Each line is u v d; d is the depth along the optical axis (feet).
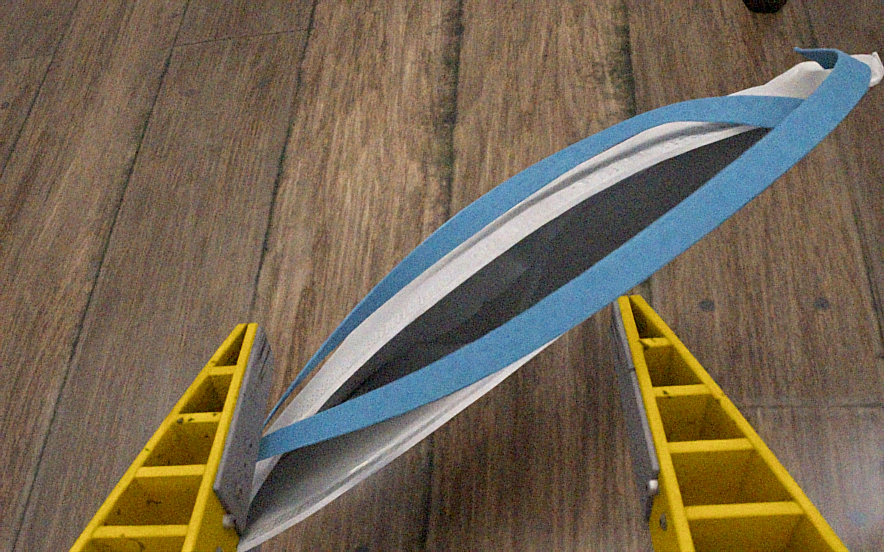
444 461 0.902
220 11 1.401
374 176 1.129
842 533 0.769
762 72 1.065
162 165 1.240
